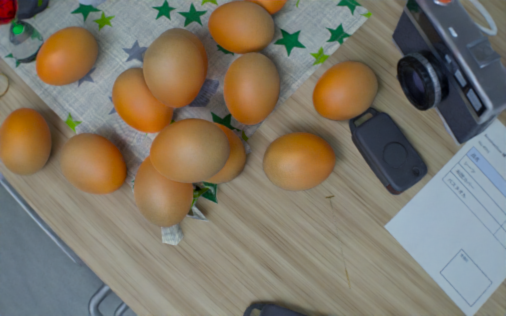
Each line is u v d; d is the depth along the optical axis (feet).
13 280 4.261
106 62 1.681
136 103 1.501
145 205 1.437
